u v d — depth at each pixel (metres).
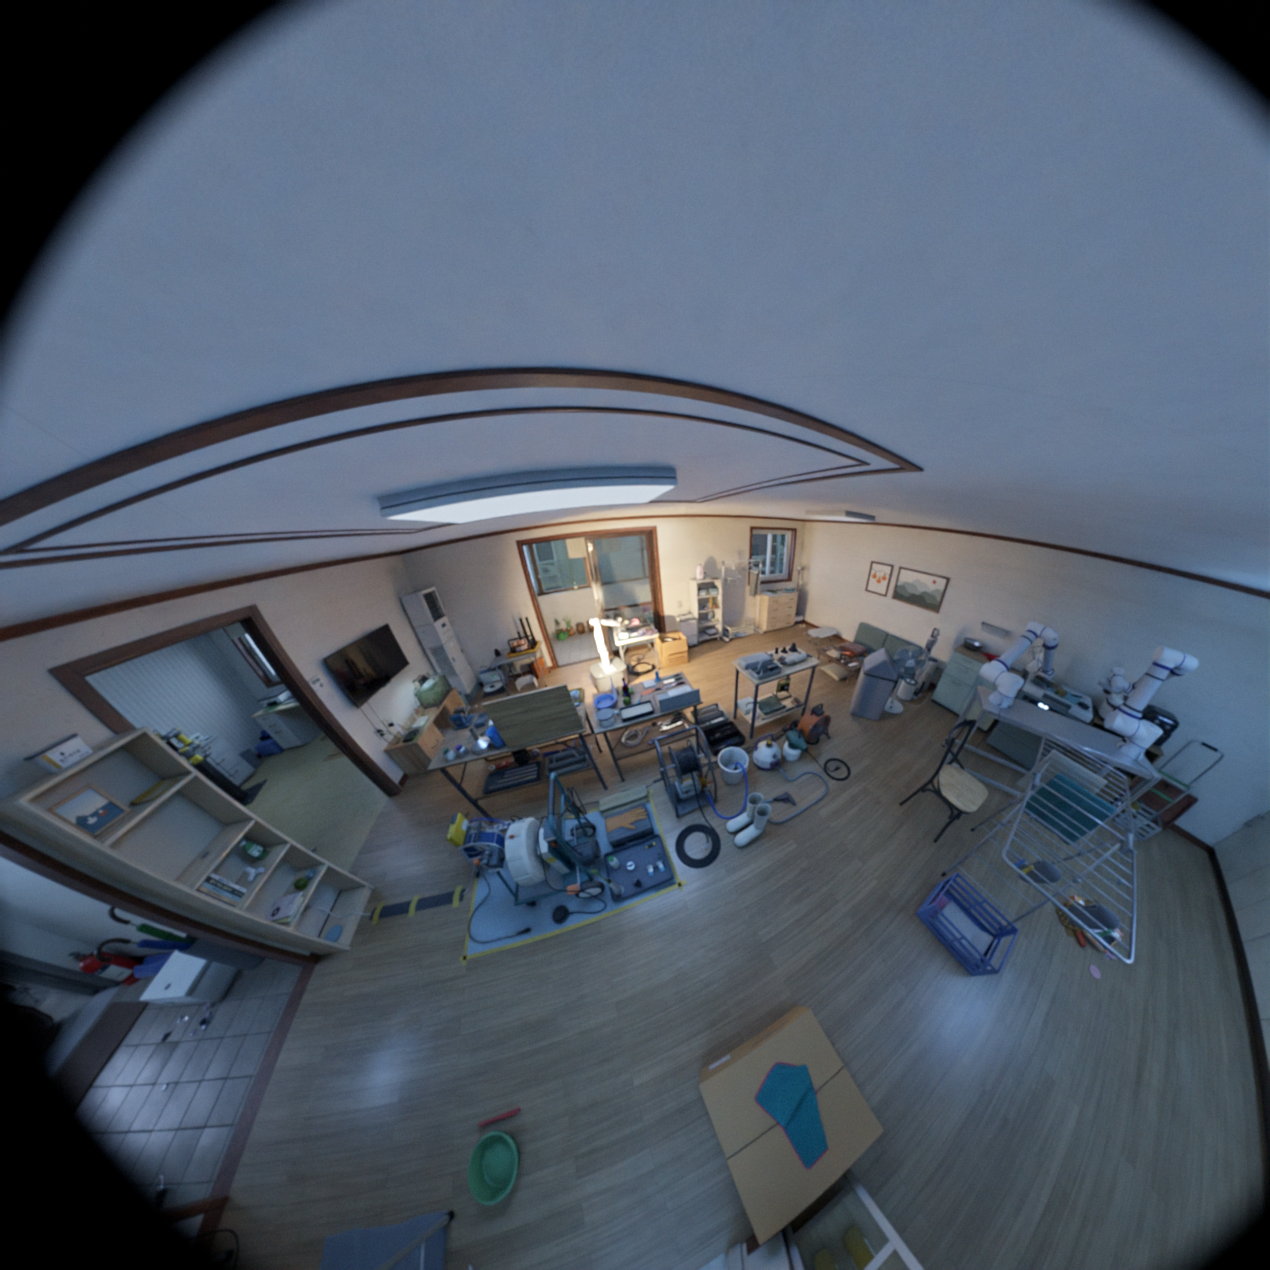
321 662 1.176
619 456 0.668
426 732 1.951
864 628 4.055
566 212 0.066
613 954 1.013
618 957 1.003
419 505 0.547
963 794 1.366
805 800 1.935
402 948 0.758
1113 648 1.310
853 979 0.865
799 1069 0.493
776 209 0.073
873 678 2.539
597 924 1.145
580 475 0.745
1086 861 0.970
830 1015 0.741
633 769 2.252
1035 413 0.211
